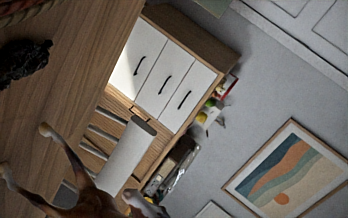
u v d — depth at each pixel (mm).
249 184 2360
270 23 1849
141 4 290
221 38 2017
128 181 2274
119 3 252
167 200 2802
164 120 1912
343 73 1807
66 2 193
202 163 2478
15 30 171
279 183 2251
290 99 1991
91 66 285
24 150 281
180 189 2685
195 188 2611
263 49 1936
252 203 2418
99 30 253
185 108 1816
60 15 196
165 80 1796
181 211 2785
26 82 213
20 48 171
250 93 2084
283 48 1886
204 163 2470
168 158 2036
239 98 2131
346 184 2037
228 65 1744
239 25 1938
